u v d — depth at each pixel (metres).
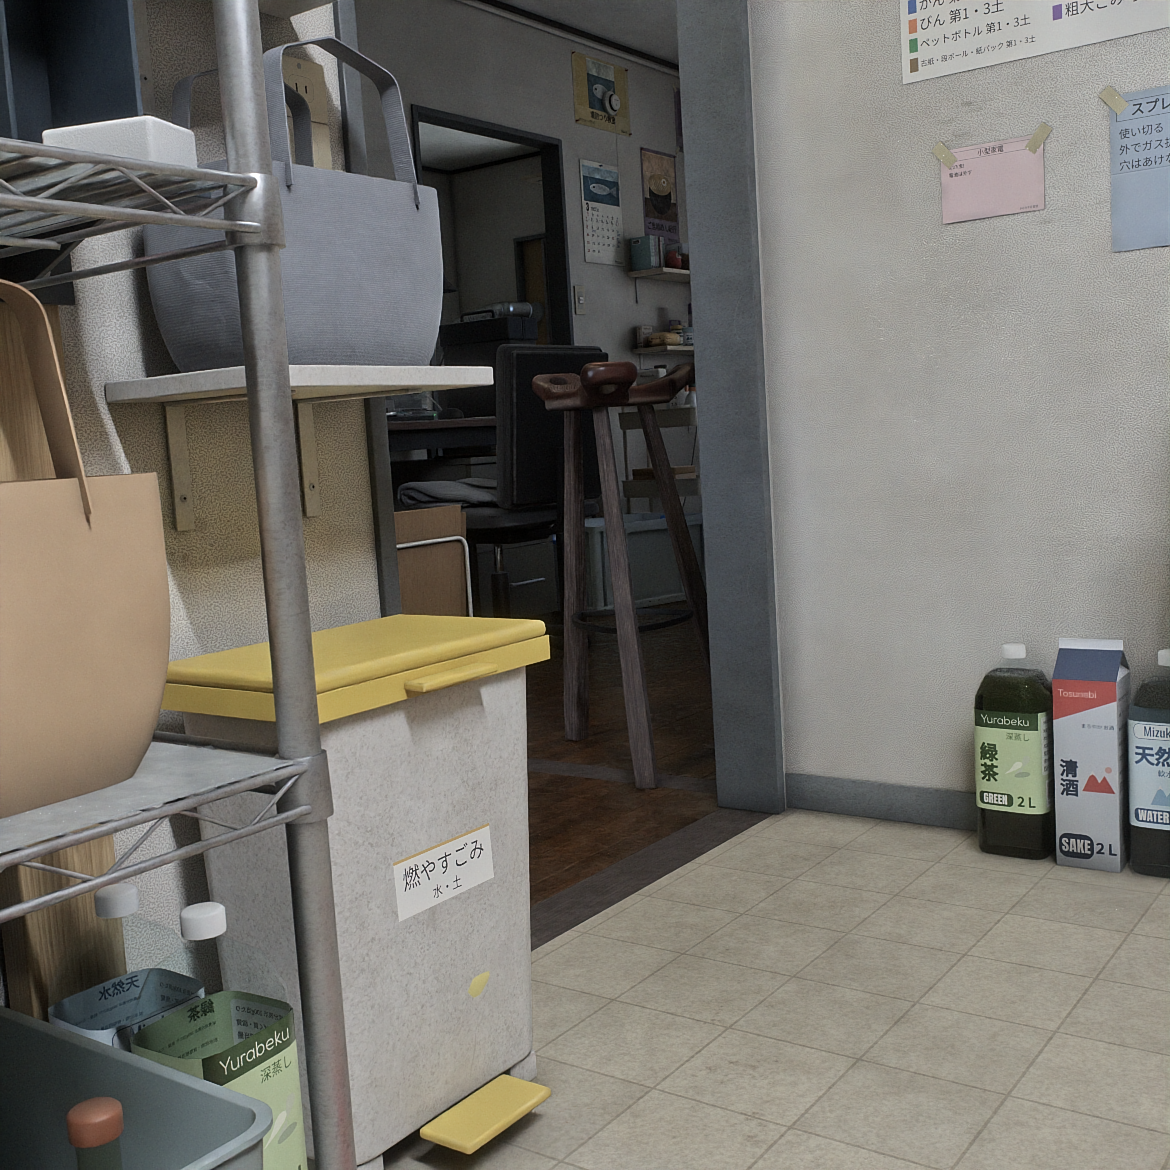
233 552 1.295
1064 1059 1.322
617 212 5.853
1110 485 1.882
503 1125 1.191
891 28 1.985
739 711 2.228
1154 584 1.864
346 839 1.110
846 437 2.108
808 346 2.127
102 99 1.034
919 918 1.716
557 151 5.499
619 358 5.887
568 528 2.716
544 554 4.447
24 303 0.685
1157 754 1.784
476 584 4.182
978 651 2.025
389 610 1.458
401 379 1.196
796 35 2.074
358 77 1.410
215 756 0.803
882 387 2.063
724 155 2.117
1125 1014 1.411
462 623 1.313
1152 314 1.822
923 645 2.076
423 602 3.151
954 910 1.736
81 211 0.643
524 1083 1.259
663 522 4.959
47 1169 0.949
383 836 1.146
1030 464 1.944
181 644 1.247
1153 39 1.780
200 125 1.257
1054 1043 1.357
